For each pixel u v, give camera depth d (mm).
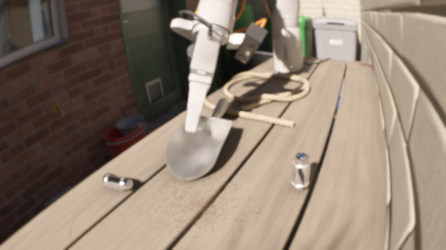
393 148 281
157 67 2472
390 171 287
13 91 1042
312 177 298
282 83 652
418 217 129
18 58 1120
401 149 232
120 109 1870
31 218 1187
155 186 318
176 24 427
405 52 233
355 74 685
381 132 366
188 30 440
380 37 524
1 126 989
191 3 2396
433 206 101
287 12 667
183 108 2670
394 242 165
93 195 305
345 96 528
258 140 399
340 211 236
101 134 1733
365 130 380
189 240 231
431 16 122
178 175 326
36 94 1205
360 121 411
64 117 1426
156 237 237
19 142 1121
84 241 227
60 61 1325
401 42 257
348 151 334
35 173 1239
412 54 198
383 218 209
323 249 197
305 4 2579
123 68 1829
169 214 268
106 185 309
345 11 2365
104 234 239
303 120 443
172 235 239
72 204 287
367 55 1162
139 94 2319
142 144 429
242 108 502
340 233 209
